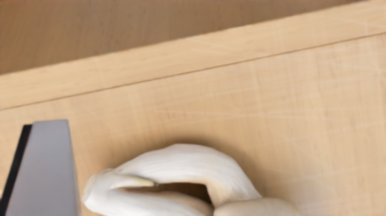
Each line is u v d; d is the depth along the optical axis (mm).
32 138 137
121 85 378
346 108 388
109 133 390
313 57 373
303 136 395
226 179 384
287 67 375
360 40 369
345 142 398
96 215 415
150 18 392
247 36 366
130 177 374
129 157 398
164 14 393
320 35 367
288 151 399
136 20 394
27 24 418
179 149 380
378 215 422
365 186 412
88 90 377
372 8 361
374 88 383
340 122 392
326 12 361
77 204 122
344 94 384
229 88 380
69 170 127
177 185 408
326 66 376
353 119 391
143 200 373
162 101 382
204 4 393
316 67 376
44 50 385
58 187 124
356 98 385
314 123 391
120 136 391
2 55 390
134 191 392
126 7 411
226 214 377
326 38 368
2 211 121
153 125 389
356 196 415
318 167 405
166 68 373
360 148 400
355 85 381
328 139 396
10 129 387
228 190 385
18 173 128
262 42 367
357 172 407
